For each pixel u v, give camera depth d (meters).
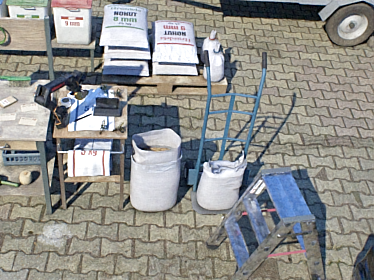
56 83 3.199
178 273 3.596
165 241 3.787
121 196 3.868
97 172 3.527
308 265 3.458
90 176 3.760
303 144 4.718
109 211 3.939
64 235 3.743
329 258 3.809
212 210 4.034
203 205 3.968
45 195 3.720
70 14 4.799
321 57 5.832
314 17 6.508
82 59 5.371
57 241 3.697
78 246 3.683
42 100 3.131
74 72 3.385
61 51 5.443
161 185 3.755
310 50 5.920
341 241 3.936
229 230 3.545
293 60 5.733
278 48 5.887
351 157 4.648
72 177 3.737
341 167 4.539
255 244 3.842
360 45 6.106
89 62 5.343
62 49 5.473
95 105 3.660
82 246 3.686
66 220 3.840
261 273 3.661
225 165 3.858
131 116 4.777
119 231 3.813
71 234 3.752
